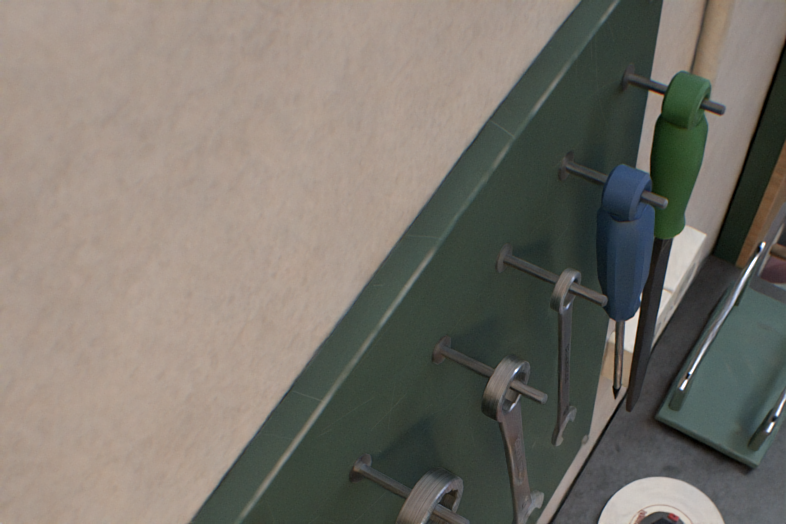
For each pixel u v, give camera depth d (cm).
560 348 40.0
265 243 22.7
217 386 24.0
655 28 40.2
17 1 12.9
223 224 20.6
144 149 17.0
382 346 29.3
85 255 16.9
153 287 19.4
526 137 32.1
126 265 18.2
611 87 38.6
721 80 70.3
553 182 37.8
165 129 17.2
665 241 49.2
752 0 65.6
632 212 36.8
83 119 15.1
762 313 118.3
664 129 40.2
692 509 108.9
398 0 22.5
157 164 17.5
